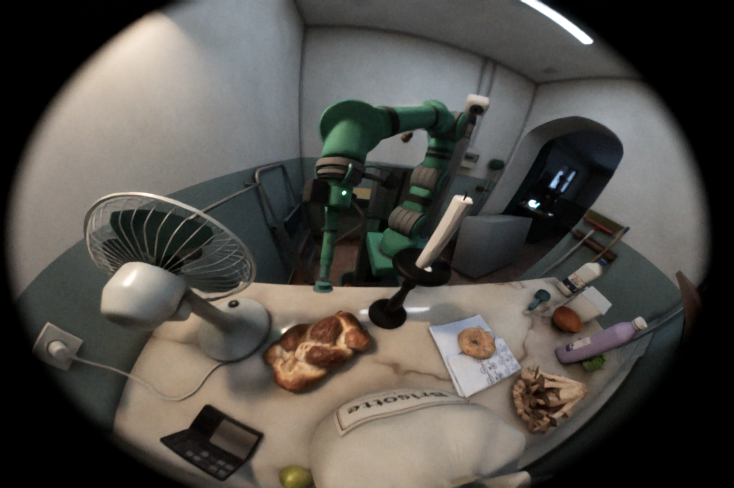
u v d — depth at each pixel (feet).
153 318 0.324
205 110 1.005
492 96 2.952
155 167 0.778
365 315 1.225
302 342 0.862
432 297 1.435
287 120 2.923
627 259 1.385
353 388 0.738
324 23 1.524
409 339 1.061
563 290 1.483
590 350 0.543
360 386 0.752
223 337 0.806
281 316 1.132
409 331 1.120
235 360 0.747
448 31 1.418
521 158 4.214
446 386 0.743
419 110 0.730
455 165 1.668
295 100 2.978
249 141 1.907
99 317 0.385
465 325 1.141
